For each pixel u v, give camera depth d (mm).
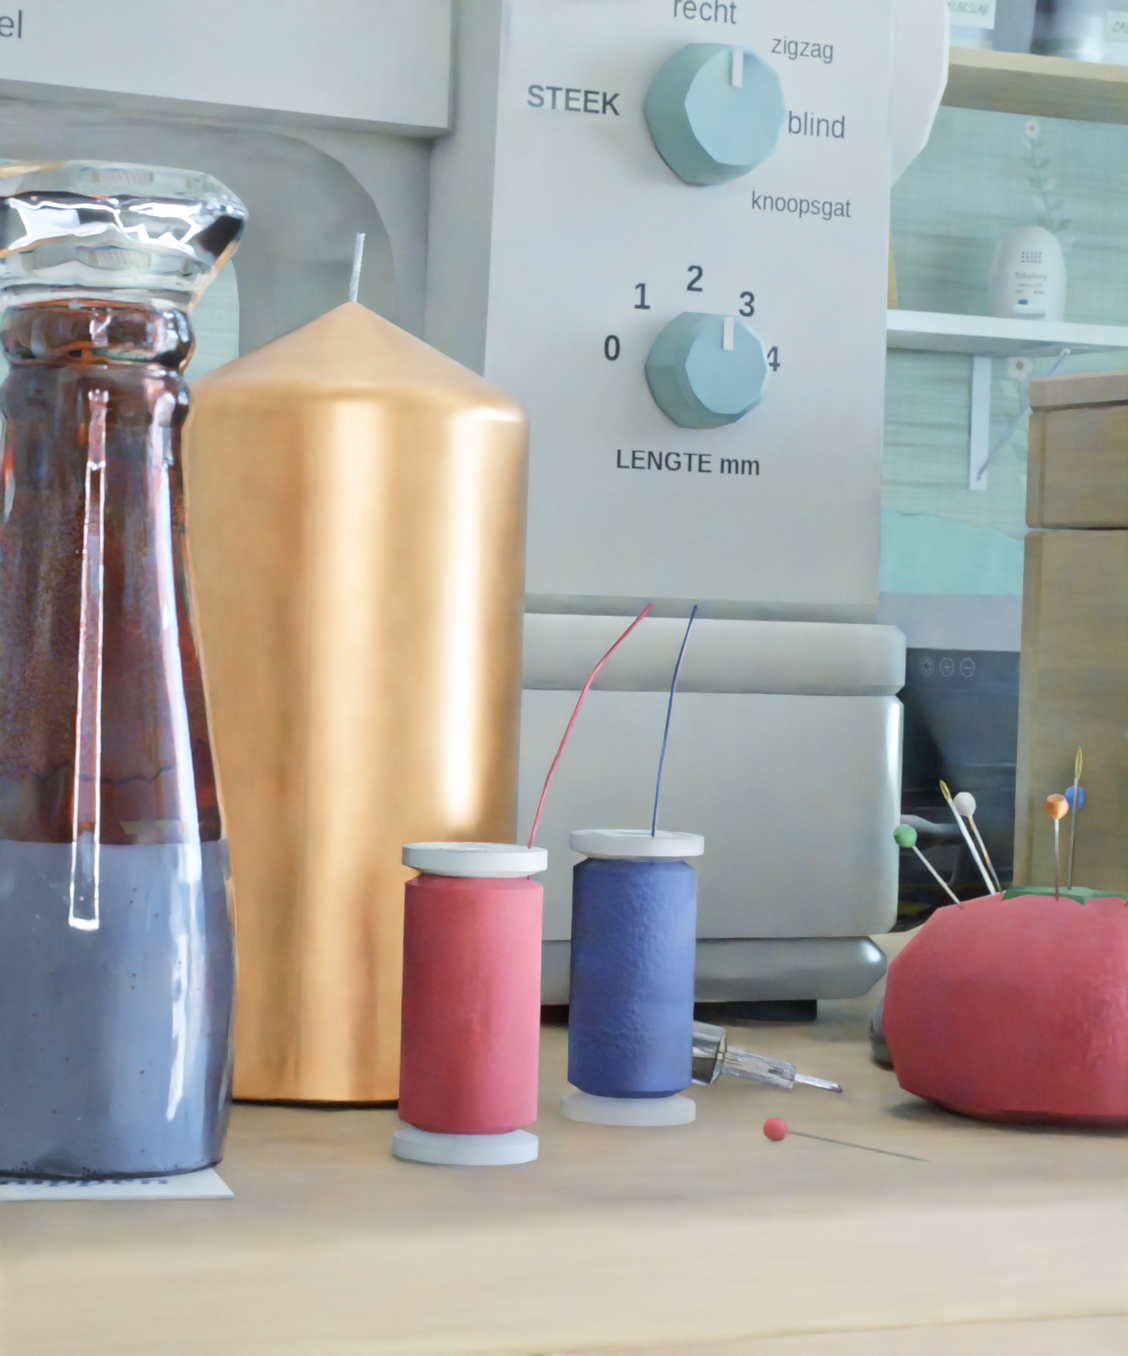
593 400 844
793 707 841
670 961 676
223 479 685
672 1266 591
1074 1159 651
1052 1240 623
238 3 815
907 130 918
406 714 682
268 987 681
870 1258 607
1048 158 3707
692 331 839
